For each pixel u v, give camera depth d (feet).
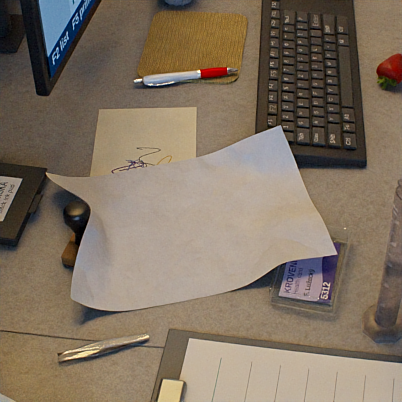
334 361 2.942
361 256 3.275
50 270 3.275
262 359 2.959
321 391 2.861
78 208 3.179
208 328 3.072
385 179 3.553
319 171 3.596
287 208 3.429
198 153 3.692
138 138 3.765
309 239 3.237
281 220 3.338
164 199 3.507
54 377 2.944
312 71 3.933
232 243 3.339
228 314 3.111
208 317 3.105
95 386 2.916
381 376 2.891
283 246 3.221
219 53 4.151
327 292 3.143
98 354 3.000
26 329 3.088
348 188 3.524
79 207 3.183
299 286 3.167
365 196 3.490
